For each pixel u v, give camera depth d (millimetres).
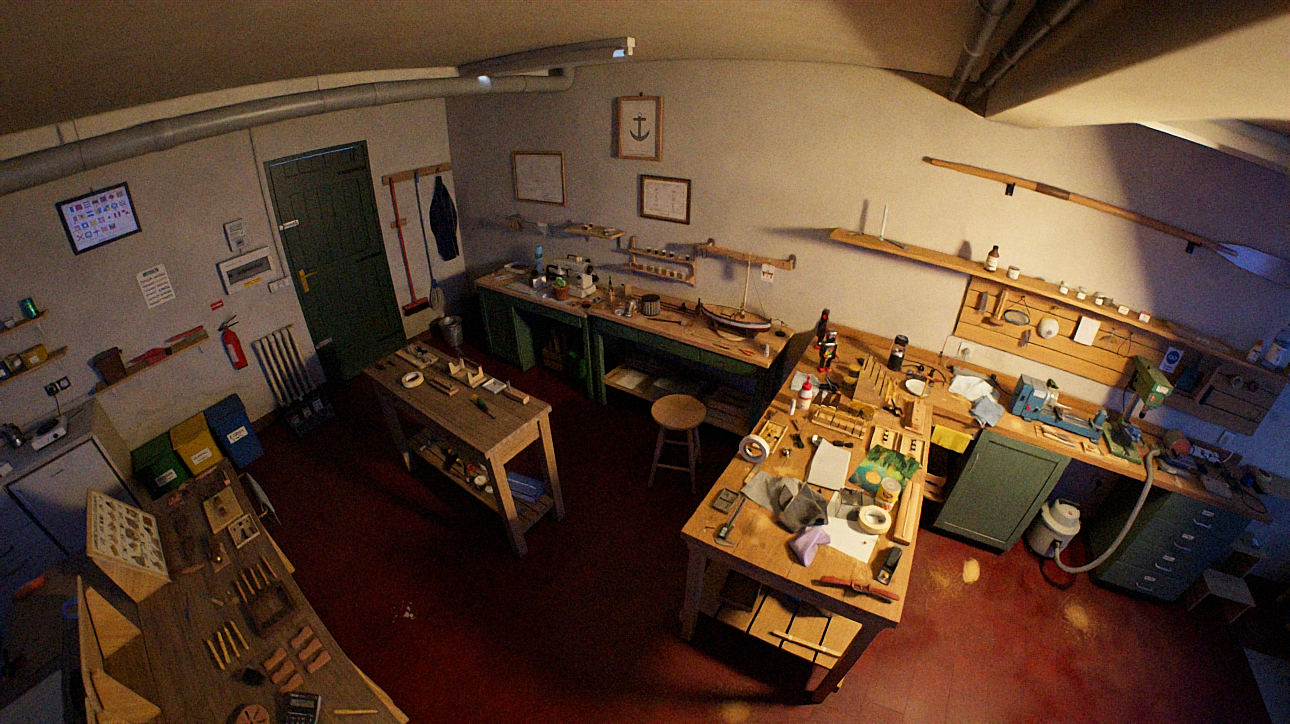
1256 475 1360
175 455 2105
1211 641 1363
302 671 915
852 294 2539
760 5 1056
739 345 2647
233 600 1039
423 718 1448
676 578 2183
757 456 1714
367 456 2808
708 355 2685
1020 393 1901
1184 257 1408
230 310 2510
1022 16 673
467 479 2410
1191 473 1478
